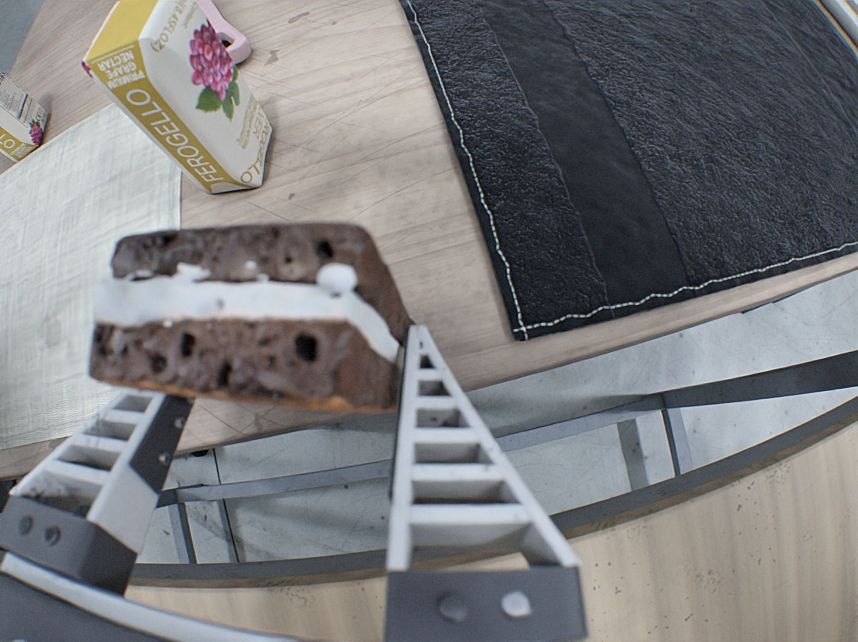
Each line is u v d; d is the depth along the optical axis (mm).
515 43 207
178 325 66
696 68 198
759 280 170
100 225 206
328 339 62
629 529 136
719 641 121
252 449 1042
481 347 175
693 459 953
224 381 65
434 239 187
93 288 196
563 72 201
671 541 134
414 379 96
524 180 187
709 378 995
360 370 66
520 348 174
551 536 64
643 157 186
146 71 112
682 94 194
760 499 133
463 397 91
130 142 218
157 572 172
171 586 144
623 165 186
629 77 198
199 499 885
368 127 204
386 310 87
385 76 212
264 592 140
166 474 88
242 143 170
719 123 189
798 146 183
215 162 169
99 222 206
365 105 208
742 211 177
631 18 209
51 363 189
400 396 93
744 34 204
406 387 94
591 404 1008
